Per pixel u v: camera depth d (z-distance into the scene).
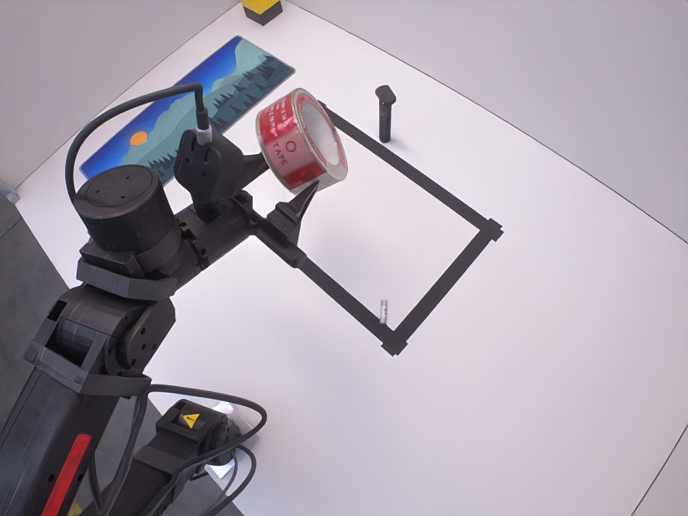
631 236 0.607
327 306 0.626
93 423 0.252
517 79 0.621
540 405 0.537
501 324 0.584
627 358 0.542
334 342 0.605
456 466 0.523
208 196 0.288
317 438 0.558
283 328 0.622
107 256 0.262
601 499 0.481
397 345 0.592
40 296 1.509
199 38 0.897
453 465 0.524
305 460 0.549
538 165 0.672
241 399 0.340
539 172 0.667
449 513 0.502
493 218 0.647
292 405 0.578
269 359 0.607
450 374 0.568
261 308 0.638
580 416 0.524
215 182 0.280
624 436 0.506
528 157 0.680
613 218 0.621
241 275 0.663
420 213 0.665
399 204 0.676
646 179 0.571
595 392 0.532
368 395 0.571
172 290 0.291
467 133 0.712
